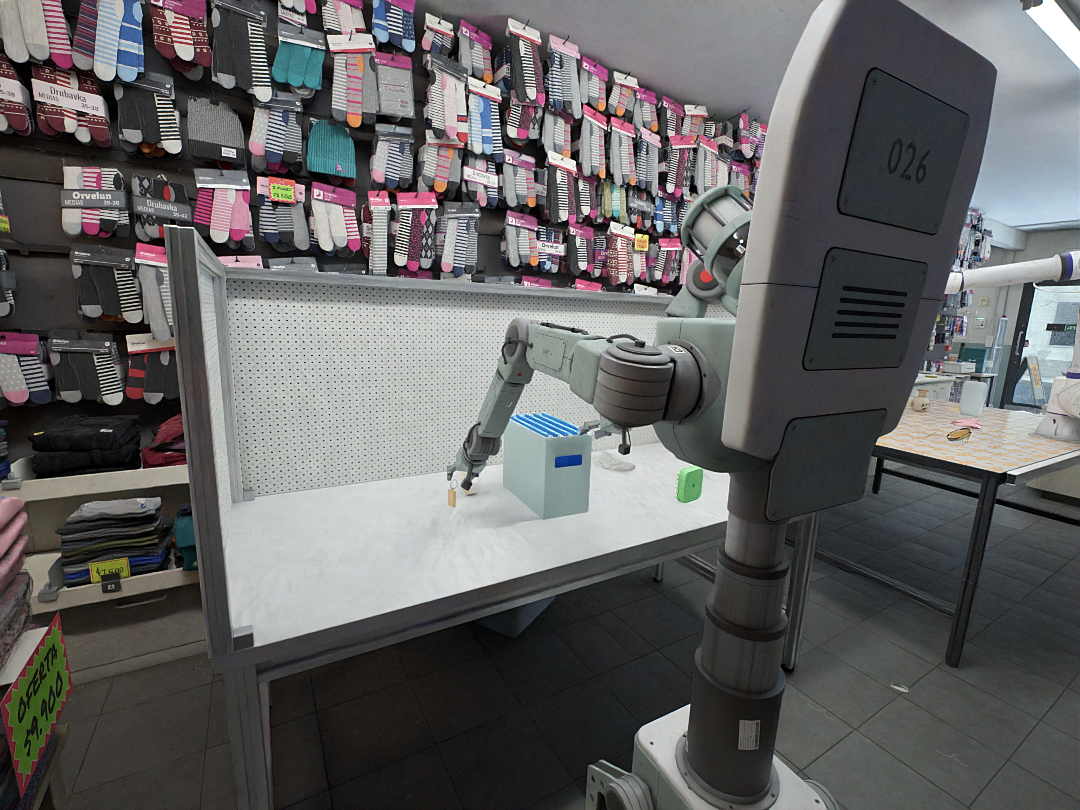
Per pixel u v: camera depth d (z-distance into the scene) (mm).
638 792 967
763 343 602
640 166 3040
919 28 566
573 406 2012
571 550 1203
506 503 1491
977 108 668
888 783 1364
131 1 1747
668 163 3216
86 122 1813
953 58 611
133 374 1979
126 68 1770
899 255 680
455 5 2326
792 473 708
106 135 1832
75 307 1980
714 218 834
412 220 2363
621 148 2915
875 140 586
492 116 2529
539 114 2639
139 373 1989
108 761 1347
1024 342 7119
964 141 673
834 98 539
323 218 2210
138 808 1224
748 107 3322
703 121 3317
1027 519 3353
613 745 1468
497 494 1564
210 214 1989
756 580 829
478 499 1516
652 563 1302
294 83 2064
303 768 1356
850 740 1507
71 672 1604
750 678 850
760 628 843
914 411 2906
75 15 1822
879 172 607
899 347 741
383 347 1585
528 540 1249
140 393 2000
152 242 2071
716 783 894
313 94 2177
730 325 689
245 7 1864
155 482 1817
